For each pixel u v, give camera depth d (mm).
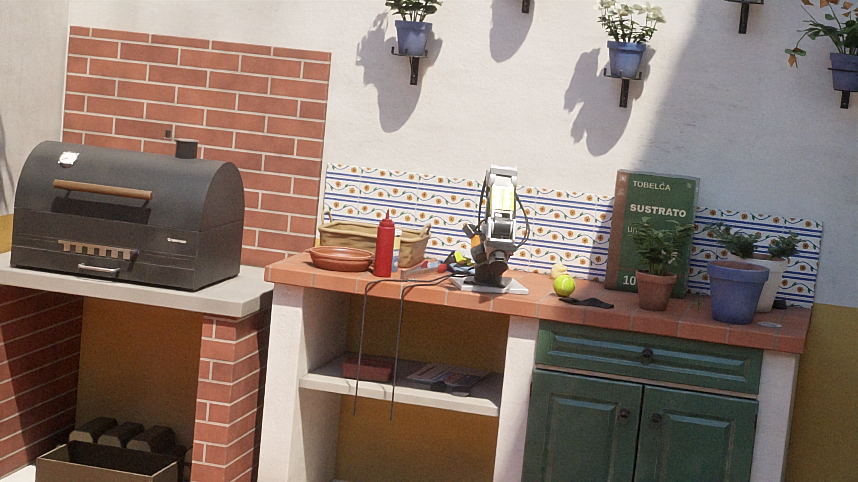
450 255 5303
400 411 6009
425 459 6006
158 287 5472
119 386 6252
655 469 5246
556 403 5301
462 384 5620
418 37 5735
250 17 5985
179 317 6167
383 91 5901
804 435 5687
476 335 5915
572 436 5297
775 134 5606
